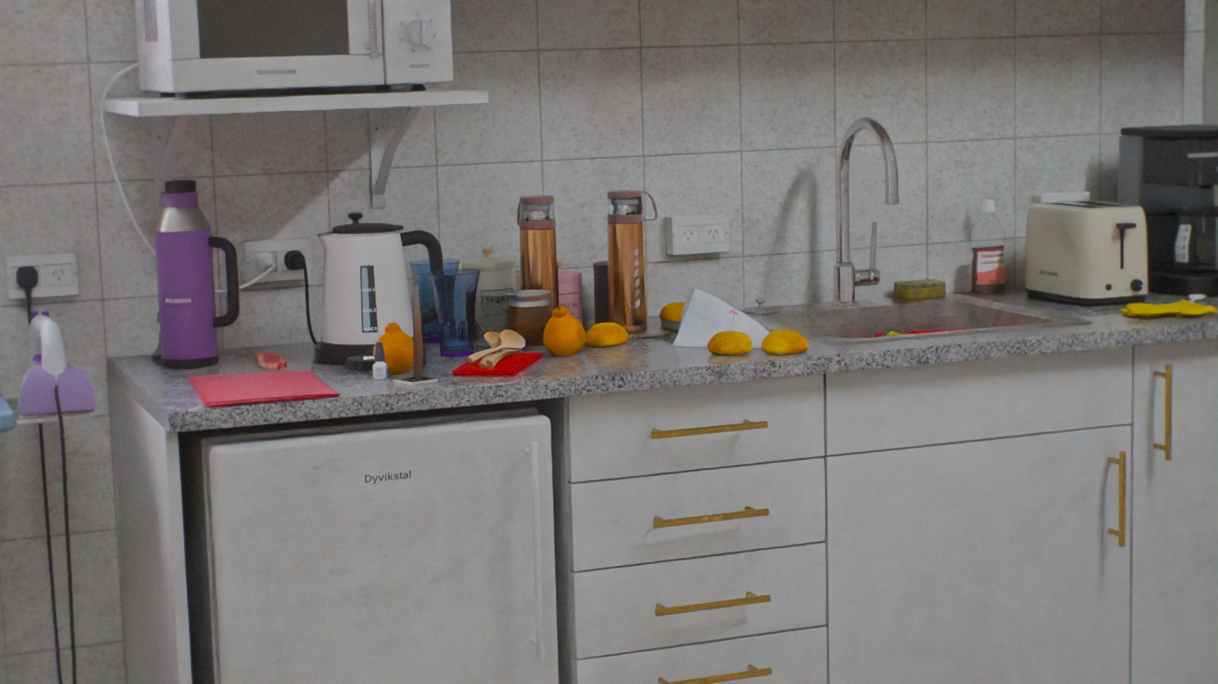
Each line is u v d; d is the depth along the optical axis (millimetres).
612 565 3345
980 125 4150
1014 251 4213
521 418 3232
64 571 3607
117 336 3591
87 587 3625
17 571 3579
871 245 4011
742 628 3443
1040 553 3636
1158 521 3717
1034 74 4180
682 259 3954
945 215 4146
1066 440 3627
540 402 3408
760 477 3421
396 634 3191
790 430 3431
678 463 3365
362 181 3713
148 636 3381
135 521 3421
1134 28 4251
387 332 3307
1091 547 3673
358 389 3178
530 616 3267
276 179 3657
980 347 3495
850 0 4014
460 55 3749
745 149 3973
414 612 3197
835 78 4023
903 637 3557
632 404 3323
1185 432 3715
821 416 3448
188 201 3419
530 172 3823
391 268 3444
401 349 3292
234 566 3087
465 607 3226
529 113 3809
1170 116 4308
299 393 3116
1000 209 4190
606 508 3329
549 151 3832
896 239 4113
